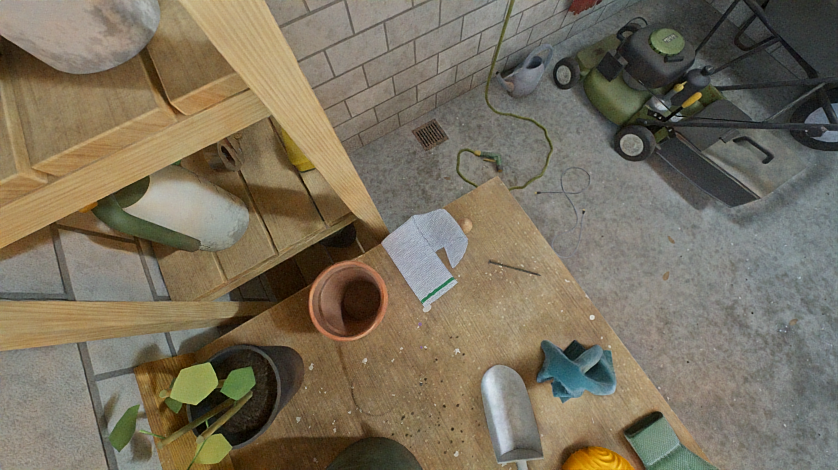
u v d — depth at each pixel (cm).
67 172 21.6
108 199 31.6
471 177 151.0
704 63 168.8
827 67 121.5
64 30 19.0
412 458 42.7
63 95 21.6
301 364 47.1
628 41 133.8
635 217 143.6
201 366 27.5
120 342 40.9
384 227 62.9
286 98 21.8
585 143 155.5
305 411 46.5
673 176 149.4
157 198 38.8
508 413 45.7
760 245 138.7
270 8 78.2
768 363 124.5
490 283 51.6
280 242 54.3
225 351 38.2
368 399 46.8
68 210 24.1
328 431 45.6
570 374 41.7
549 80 167.2
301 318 50.4
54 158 20.3
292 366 43.2
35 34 18.7
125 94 21.5
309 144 27.5
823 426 117.7
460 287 51.5
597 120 159.3
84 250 43.3
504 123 159.7
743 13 170.4
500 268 52.3
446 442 45.0
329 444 45.1
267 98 20.9
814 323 128.7
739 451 115.9
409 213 146.1
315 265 91.2
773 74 165.9
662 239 140.3
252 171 58.5
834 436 116.7
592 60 154.7
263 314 50.7
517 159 153.5
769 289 133.0
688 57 127.9
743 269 135.7
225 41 16.4
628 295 133.3
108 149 21.8
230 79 22.2
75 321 33.2
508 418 45.5
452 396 46.7
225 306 59.3
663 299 132.6
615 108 146.4
